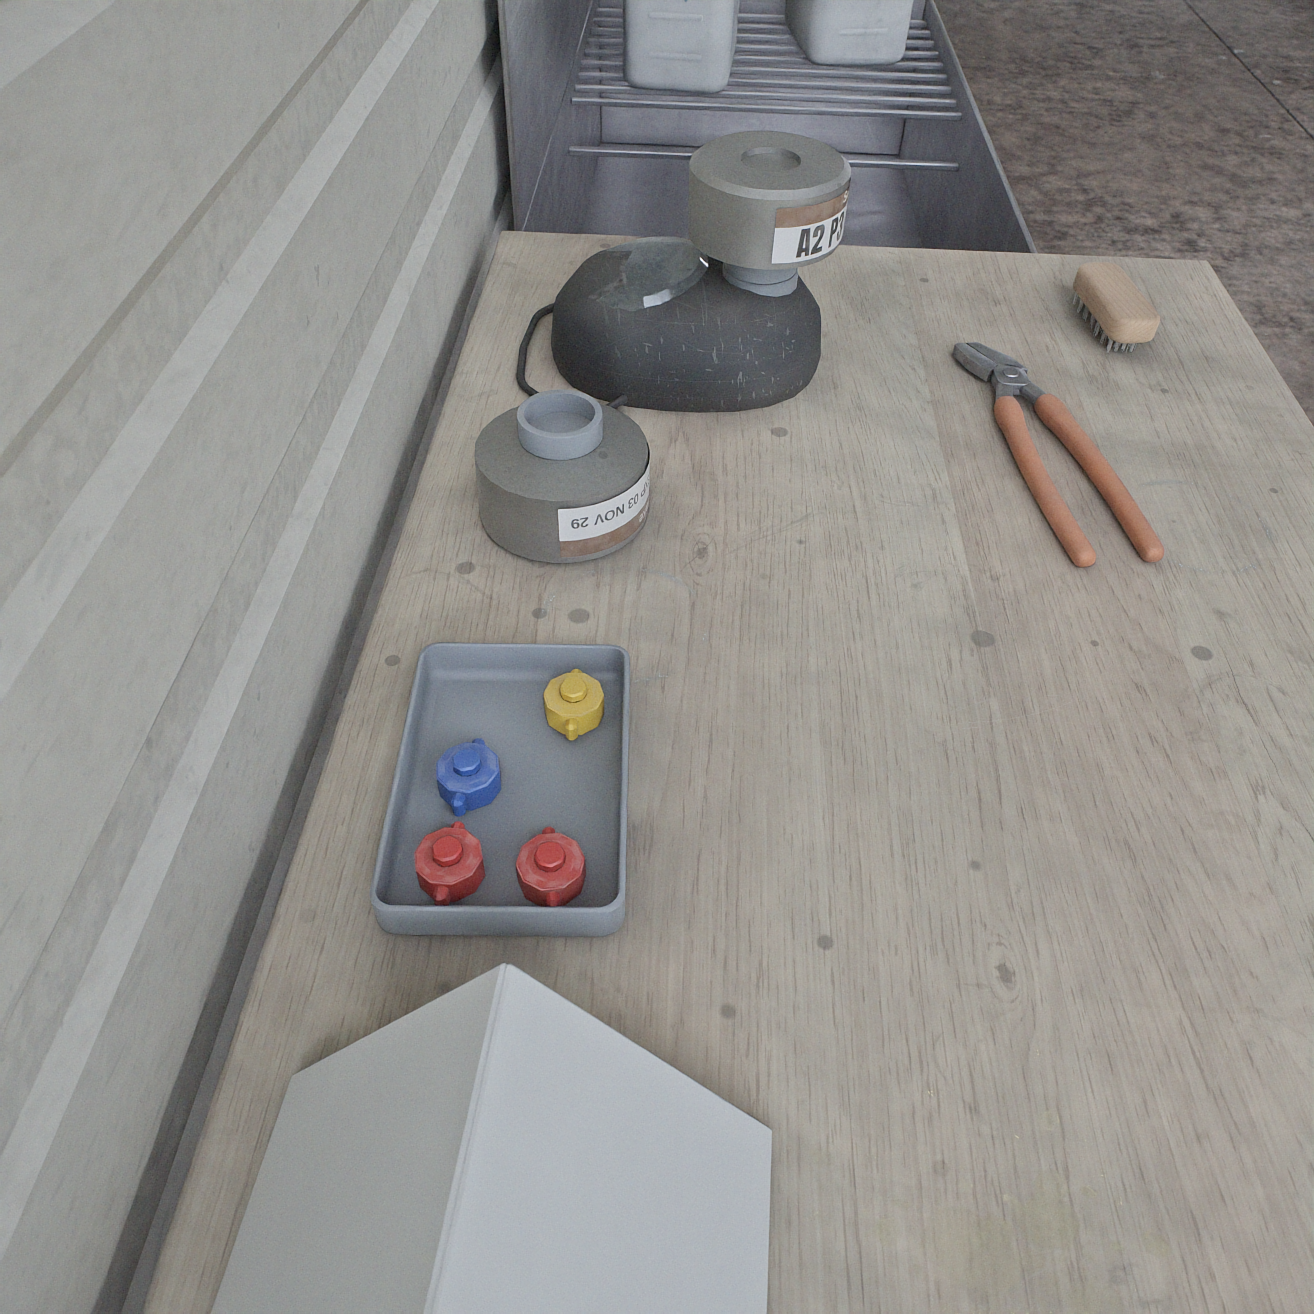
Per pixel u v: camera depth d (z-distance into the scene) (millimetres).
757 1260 385
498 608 625
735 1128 404
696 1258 361
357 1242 323
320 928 481
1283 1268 395
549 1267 312
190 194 405
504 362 807
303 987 462
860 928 487
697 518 685
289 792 562
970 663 602
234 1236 395
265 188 491
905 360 821
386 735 558
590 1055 358
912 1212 405
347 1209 339
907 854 514
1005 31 4192
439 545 662
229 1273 380
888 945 481
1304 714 581
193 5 400
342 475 600
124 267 361
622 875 474
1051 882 505
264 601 507
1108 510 699
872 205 1638
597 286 756
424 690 566
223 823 464
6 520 316
